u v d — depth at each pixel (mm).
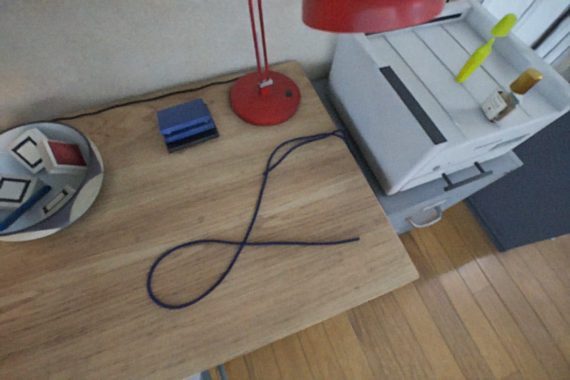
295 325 427
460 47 609
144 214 497
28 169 515
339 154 575
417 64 575
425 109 518
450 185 600
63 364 389
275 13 578
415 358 1056
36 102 556
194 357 402
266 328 424
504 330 1114
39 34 452
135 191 517
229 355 405
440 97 534
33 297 426
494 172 681
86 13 452
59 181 511
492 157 668
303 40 668
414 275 470
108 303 428
